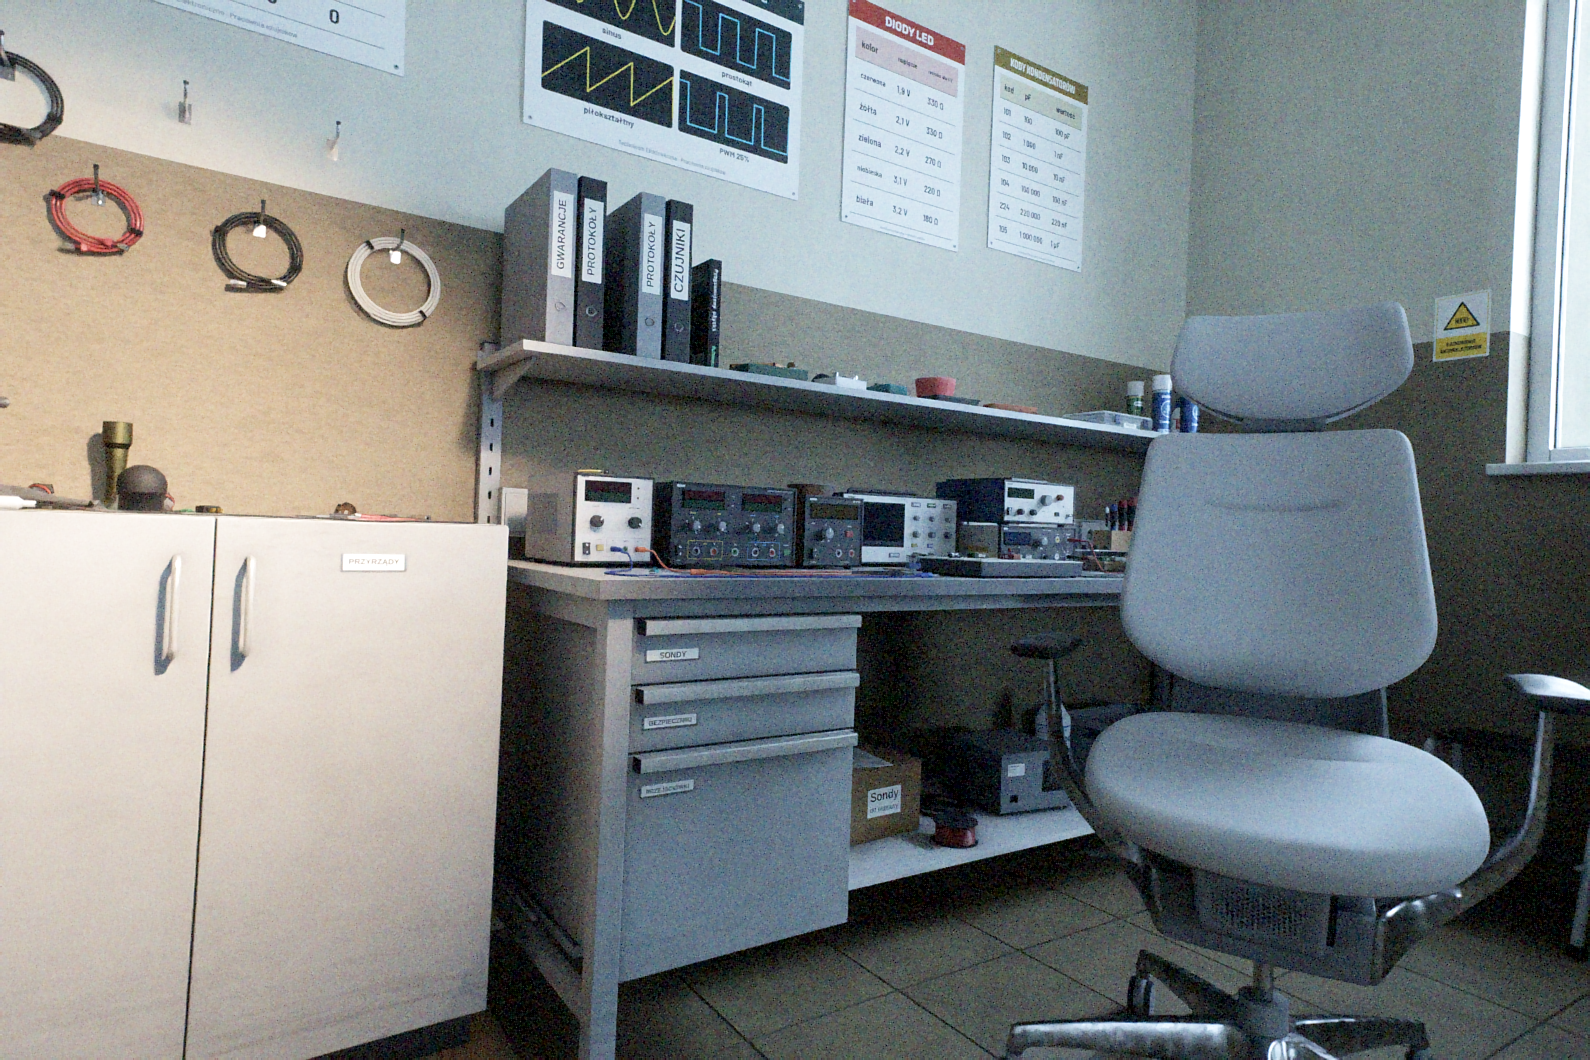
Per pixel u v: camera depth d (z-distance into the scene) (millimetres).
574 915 1488
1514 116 2530
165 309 1621
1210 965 1907
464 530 1466
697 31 2189
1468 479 2575
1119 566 2378
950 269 2661
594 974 1307
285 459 1722
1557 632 2407
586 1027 1315
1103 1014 1692
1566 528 2400
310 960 1354
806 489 1921
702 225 2206
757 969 1807
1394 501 1468
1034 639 1394
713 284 1918
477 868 1484
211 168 1658
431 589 1439
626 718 1329
